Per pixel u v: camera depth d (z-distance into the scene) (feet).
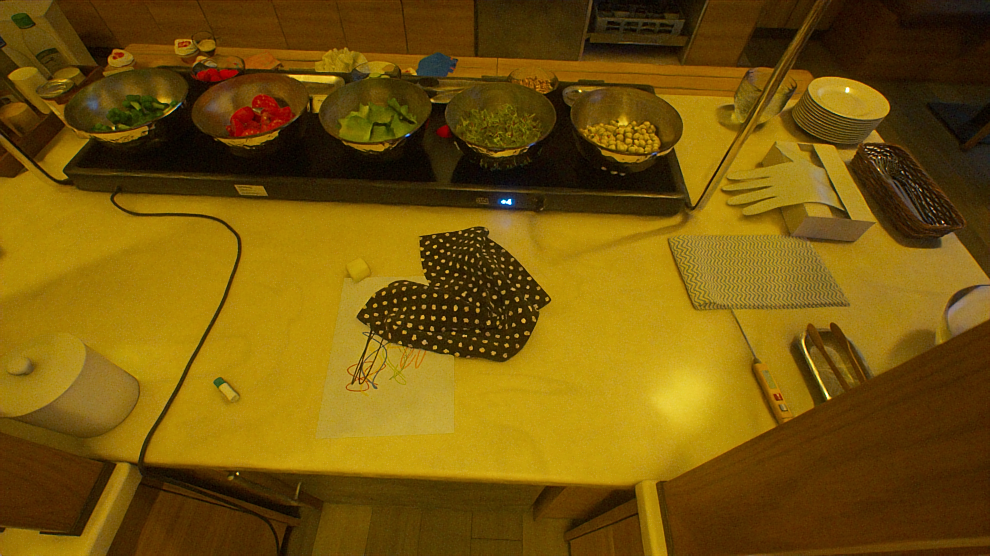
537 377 2.316
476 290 2.487
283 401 2.217
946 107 8.345
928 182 3.027
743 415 2.218
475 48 8.308
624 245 2.860
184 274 2.662
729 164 2.512
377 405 2.212
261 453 2.069
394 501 3.816
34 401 1.766
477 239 2.716
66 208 2.961
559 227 2.941
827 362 2.392
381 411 2.195
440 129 3.221
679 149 3.446
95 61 8.854
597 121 3.193
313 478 3.001
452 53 8.341
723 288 2.655
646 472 2.051
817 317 2.565
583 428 2.165
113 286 2.602
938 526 0.712
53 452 1.737
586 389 2.283
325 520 4.195
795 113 3.598
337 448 2.089
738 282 2.681
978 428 0.661
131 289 2.592
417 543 4.099
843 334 2.362
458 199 2.933
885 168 3.228
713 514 1.408
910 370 0.771
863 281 2.724
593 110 3.141
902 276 2.752
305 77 3.586
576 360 2.377
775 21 9.620
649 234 2.919
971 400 0.672
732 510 1.302
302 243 2.820
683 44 8.062
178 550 2.502
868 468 0.847
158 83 3.168
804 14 9.479
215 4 7.785
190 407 2.190
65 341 1.921
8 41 7.033
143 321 2.469
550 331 2.479
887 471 0.807
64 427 1.934
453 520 4.215
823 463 0.960
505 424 2.169
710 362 2.385
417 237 2.867
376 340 2.425
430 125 3.328
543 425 2.170
